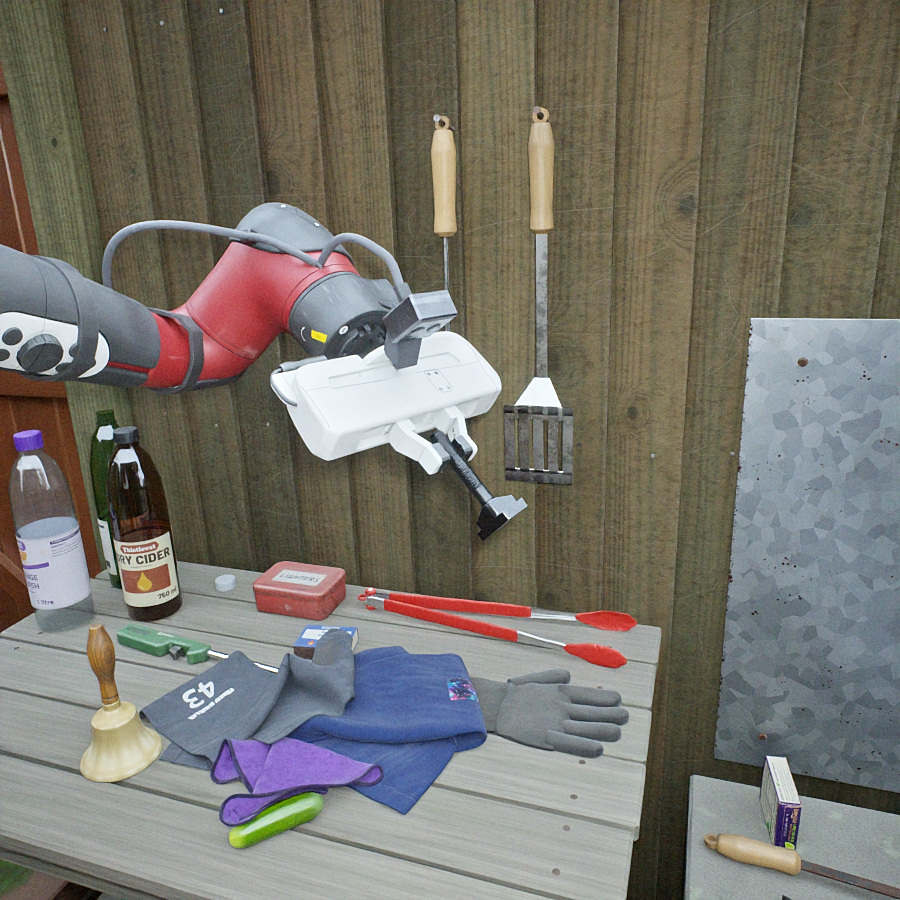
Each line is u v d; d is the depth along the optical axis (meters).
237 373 0.731
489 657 0.952
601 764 0.762
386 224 0.992
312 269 0.641
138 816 0.717
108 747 0.768
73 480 1.406
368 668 0.893
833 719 0.968
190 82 1.023
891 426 0.844
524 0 0.859
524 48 0.874
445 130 0.882
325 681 0.844
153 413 1.227
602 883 0.627
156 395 1.211
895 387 0.831
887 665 0.925
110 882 0.733
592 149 0.884
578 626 1.015
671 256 0.890
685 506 0.984
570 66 0.869
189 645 0.971
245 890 0.633
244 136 1.023
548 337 0.976
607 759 0.768
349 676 0.849
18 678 0.945
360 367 0.607
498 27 0.881
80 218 1.131
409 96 0.941
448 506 1.092
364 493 1.140
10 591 1.529
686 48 0.821
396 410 0.589
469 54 0.905
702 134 0.850
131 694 0.904
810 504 0.898
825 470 0.881
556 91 0.884
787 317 0.876
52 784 0.762
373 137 0.965
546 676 0.892
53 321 0.542
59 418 1.371
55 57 1.068
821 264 0.845
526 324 0.970
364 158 0.979
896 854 0.913
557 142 0.900
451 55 0.902
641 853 1.160
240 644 1.003
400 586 1.160
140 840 0.689
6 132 1.223
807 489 0.894
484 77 0.905
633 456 0.983
